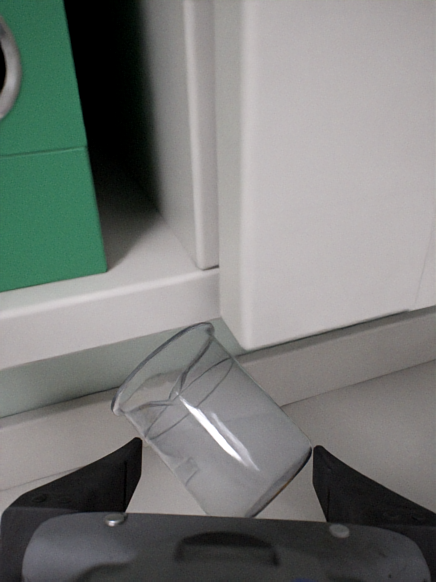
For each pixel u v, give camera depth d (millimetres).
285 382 609
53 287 128
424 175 114
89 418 526
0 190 113
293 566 69
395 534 144
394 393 647
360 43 92
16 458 518
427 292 137
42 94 106
